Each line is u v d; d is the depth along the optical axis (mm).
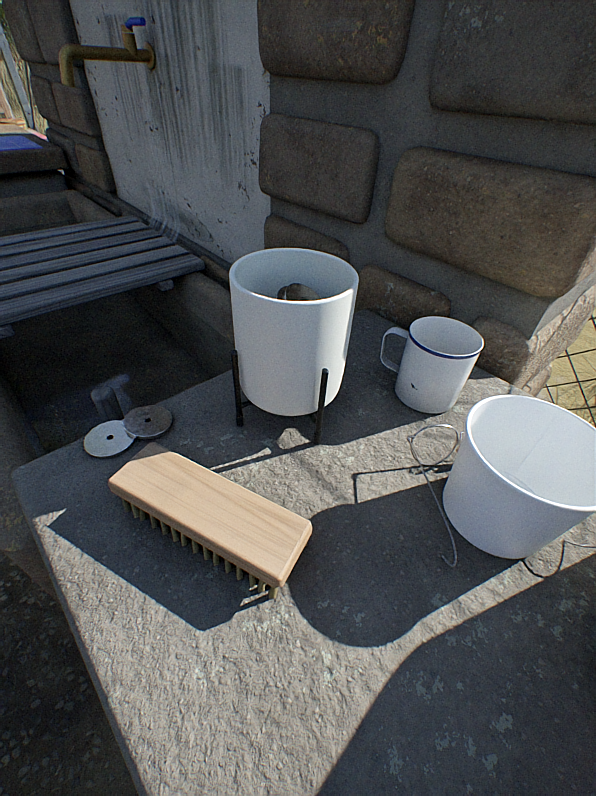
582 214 379
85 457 371
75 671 797
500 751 226
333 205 608
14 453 535
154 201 1172
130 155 1158
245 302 301
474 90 403
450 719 236
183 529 283
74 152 1423
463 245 479
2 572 937
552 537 286
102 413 641
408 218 519
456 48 398
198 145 877
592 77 333
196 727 227
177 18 747
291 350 315
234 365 354
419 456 395
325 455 389
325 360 333
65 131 1434
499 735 232
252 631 267
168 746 220
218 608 276
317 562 306
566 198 383
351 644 264
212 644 259
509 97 385
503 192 420
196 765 215
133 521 324
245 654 256
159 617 270
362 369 501
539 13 340
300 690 243
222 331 934
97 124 1222
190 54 764
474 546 323
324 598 286
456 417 442
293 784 212
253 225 853
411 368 419
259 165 701
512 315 494
